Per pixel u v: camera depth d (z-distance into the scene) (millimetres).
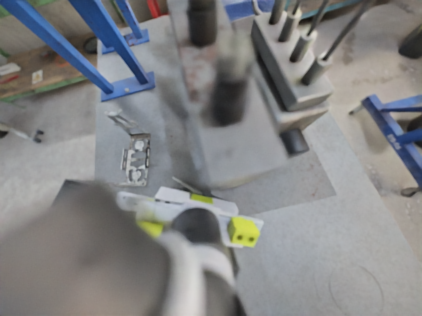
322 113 183
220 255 99
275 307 218
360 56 1311
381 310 204
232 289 84
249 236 141
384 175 1005
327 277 221
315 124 295
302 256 232
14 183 1322
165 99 357
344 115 1164
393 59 1265
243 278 233
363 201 246
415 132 820
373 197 246
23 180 1321
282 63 173
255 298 223
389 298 207
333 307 210
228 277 95
